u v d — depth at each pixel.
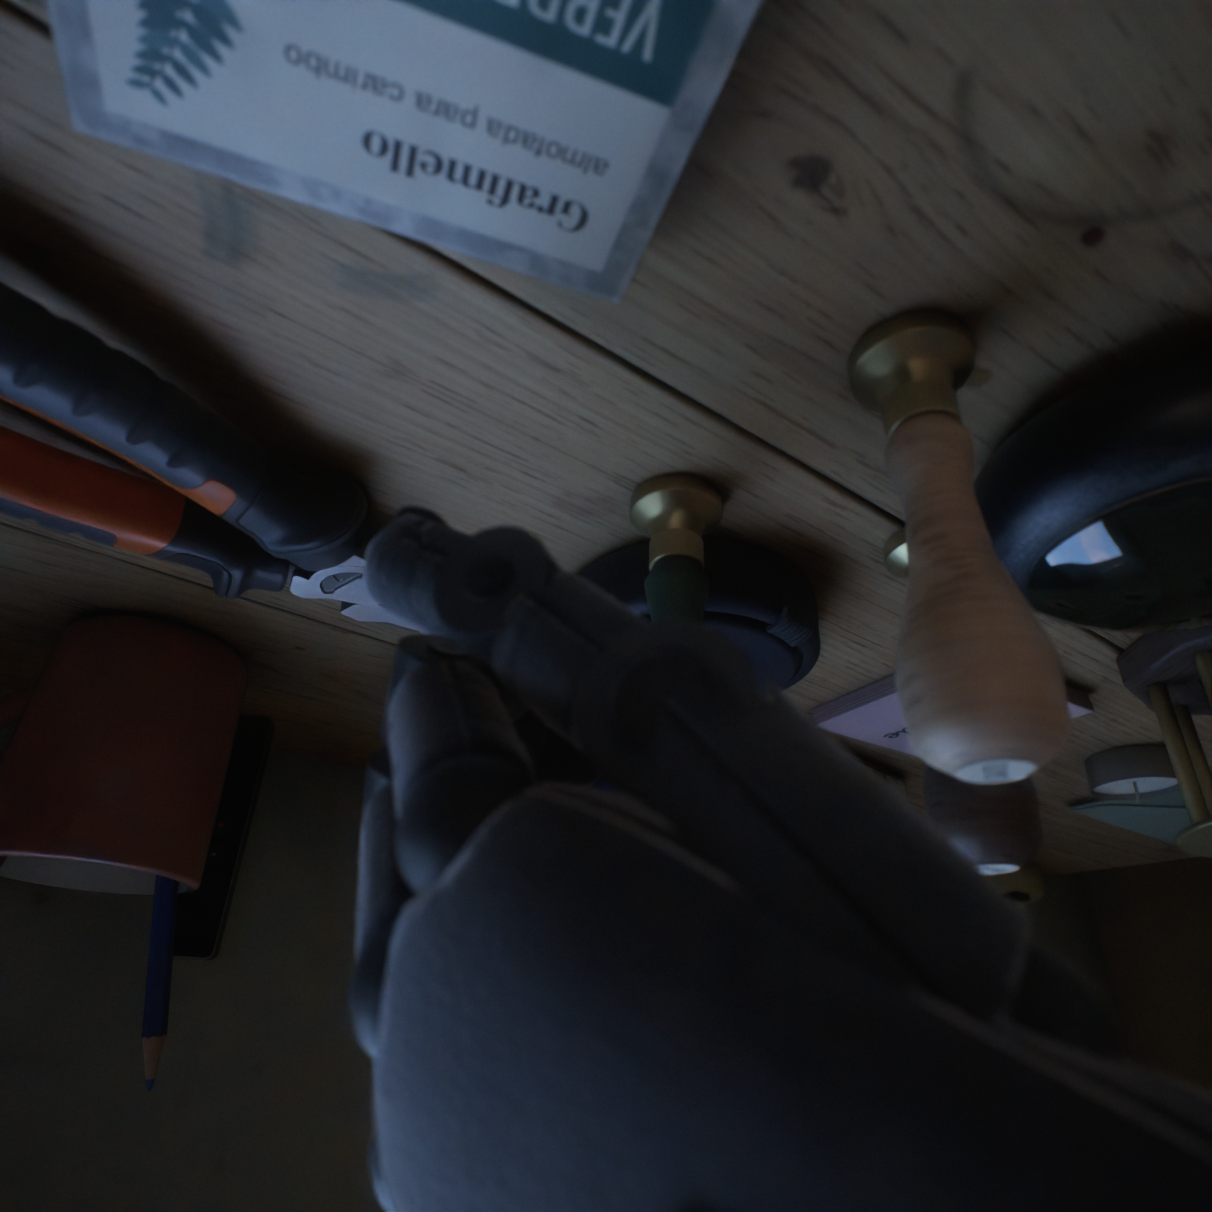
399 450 0.207
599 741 0.095
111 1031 0.355
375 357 0.179
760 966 0.070
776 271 0.155
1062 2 0.114
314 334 0.174
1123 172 0.135
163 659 0.285
